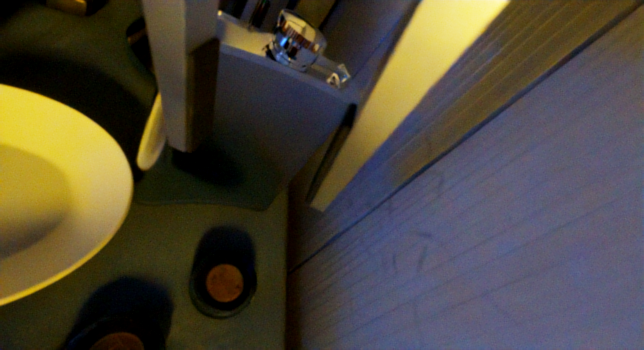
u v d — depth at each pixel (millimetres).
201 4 62
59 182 139
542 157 99
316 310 178
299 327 187
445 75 155
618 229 77
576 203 87
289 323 198
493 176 112
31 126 140
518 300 91
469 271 107
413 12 51
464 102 137
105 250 140
